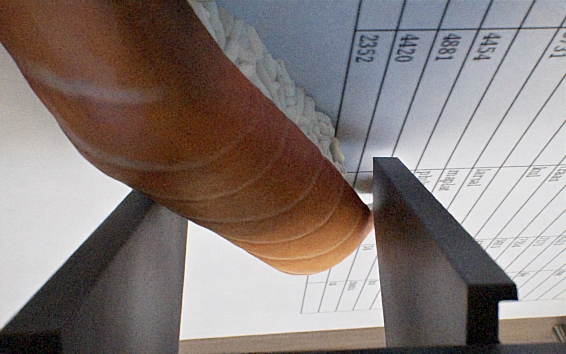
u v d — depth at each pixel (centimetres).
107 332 7.4
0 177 14.6
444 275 7.9
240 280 22.4
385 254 12.5
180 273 12.6
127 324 8.4
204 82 8.6
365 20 10.8
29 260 19.1
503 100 13.4
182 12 8.2
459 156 15.5
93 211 16.5
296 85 12.3
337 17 10.7
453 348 6.9
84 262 7.6
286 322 28.1
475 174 16.5
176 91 8.5
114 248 8.1
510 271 24.1
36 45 8.3
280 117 10.1
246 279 22.4
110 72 8.3
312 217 11.7
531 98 13.5
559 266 24.1
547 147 15.5
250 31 10.5
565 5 10.9
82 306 6.5
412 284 9.9
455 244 8.3
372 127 13.9
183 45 8.3
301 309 26.4
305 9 10.5
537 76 12.8
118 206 10.0
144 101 8.5
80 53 8.2
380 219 13.1
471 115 13.9
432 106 13.4
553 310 30.1
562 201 18.5
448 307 7.8
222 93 8.9
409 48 11.6
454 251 8.0
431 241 8.6
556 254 22.8
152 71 8.3
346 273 22.8
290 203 11.0
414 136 14.5
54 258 19.1
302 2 10.3
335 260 13.4
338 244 13.1
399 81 12.5
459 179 16.7
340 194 12.4
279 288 23.6
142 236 9.3
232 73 9.0
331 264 13.4
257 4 10.3
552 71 12.6
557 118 14.3
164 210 11.0
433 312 8.6
